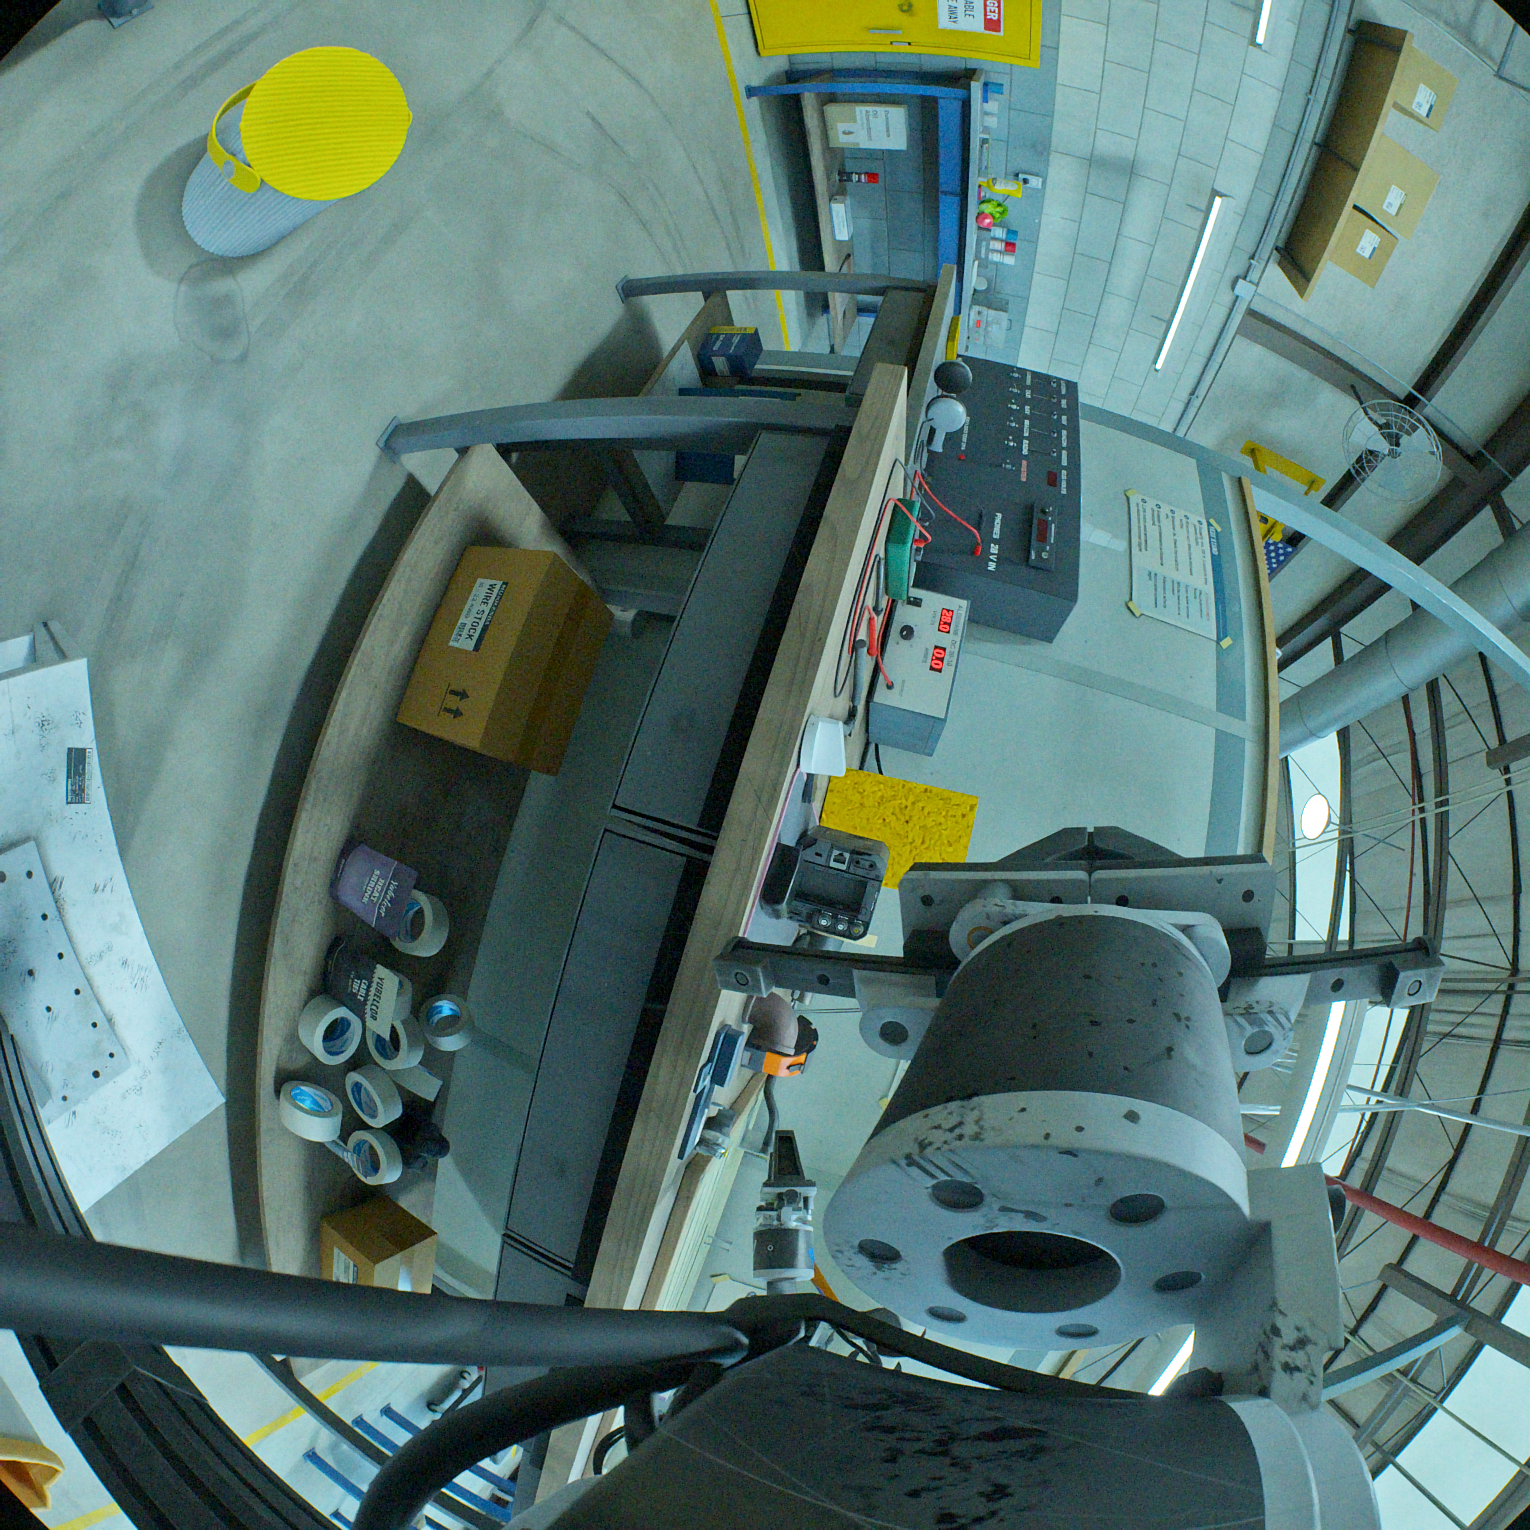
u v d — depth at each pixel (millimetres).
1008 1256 56
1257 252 1212
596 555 1458
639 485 1174
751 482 597
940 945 119
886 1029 107
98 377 198
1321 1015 699
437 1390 1097
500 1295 407
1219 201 985
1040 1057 55
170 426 354
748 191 1479
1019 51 682
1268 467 2590
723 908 441
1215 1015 61
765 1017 546
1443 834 1887
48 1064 118
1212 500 1251
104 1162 144
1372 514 2272
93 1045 171
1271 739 1058
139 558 389
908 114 1232
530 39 373
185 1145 477
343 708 684
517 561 813
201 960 595
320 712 827
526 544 995
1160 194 1241
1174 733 1126
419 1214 934
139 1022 229
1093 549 1263
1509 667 935
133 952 234
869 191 1874
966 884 120
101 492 287
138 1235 278
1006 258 1971
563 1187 439
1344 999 70
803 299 2427
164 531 417
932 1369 812
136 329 215
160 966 504
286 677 732
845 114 1259
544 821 1290
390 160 297
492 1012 1194
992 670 1225
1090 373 2589
